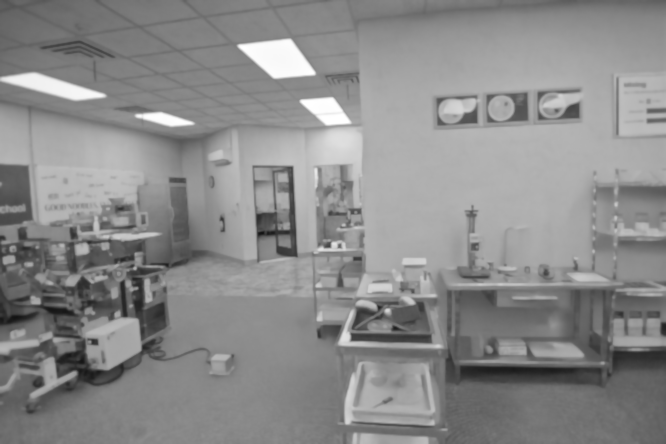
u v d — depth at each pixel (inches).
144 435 92.81
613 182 109.11
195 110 257.75
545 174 123.87
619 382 108.10
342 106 264.79
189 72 177.70
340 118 306.83
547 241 125.53
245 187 319.24
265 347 146.63
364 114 132.04
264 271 291.98
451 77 126.20
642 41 115.40
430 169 129.93
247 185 320.10
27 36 127.27
